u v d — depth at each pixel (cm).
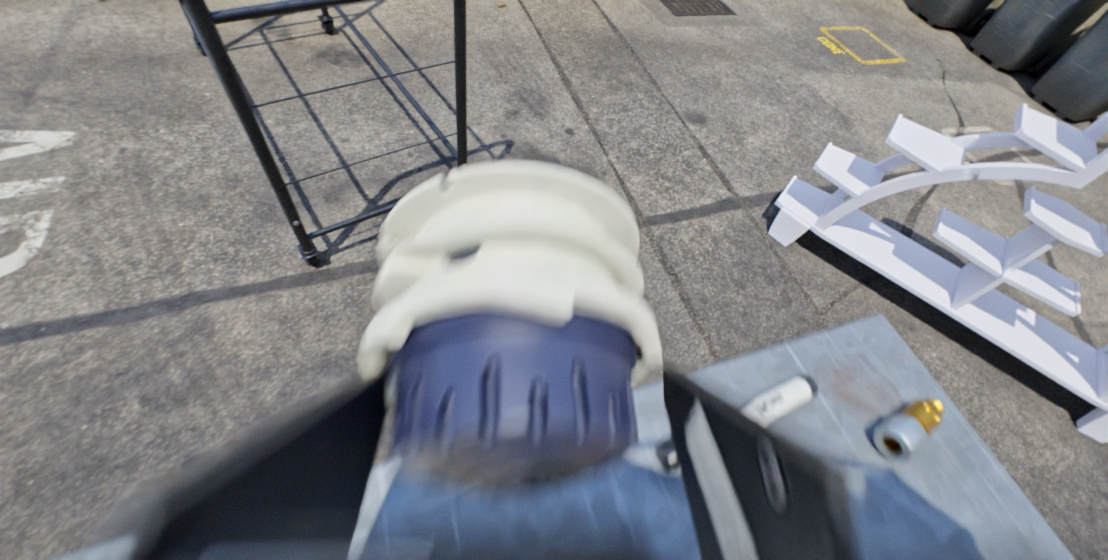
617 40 236.4
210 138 153.4
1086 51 256.1
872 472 31.9
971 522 30.9
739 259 160.1
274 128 160.8
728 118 211.2
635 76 218.7
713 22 268.7
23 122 144.6
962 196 206.6
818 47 273.0
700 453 9.9
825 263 166.4
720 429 9.0
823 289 158.7
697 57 240.3
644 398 32.4
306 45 192.0
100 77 162.0
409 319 10.7
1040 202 125.3
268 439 6.7
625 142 187.8
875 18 317.7
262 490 6.4
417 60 198.2
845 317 153.0
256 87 171.8
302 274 129.5
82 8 183.5
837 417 34.0
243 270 127.2
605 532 5.3
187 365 110.1
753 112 217.9
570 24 238.3
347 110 172.4
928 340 153.2
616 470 29.2
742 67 242.2
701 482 9.8
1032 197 124.7
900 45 297.0
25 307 111.3
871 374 36.7
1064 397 148.6
